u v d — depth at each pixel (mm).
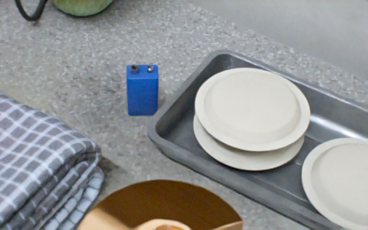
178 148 449
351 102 493
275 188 461
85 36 582
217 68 533
